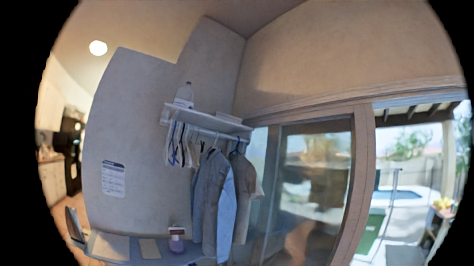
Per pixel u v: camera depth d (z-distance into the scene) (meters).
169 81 0.948
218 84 1.280
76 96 1.123
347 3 0.515
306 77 0.762
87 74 1.070
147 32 1.095
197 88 1.128
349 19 0.525
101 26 0.485
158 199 0.811
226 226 0.581
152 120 0.852
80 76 0.939
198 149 1.108
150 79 0.831
